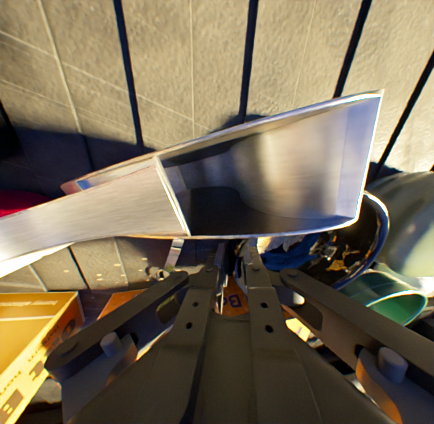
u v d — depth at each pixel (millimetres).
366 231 121
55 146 101
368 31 102
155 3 81
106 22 84
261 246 157
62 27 82
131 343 56
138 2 80
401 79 122
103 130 104
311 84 113
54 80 88
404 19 102
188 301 60
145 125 104
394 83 122
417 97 127
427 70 122
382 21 101
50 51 83
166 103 101
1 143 90
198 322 50
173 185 119
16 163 104
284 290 73
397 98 128
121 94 98
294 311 73
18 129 94
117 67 92
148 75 93
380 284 139
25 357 108
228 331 51
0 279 137
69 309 147
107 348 51
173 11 84
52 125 96
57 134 99
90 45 86
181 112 104
